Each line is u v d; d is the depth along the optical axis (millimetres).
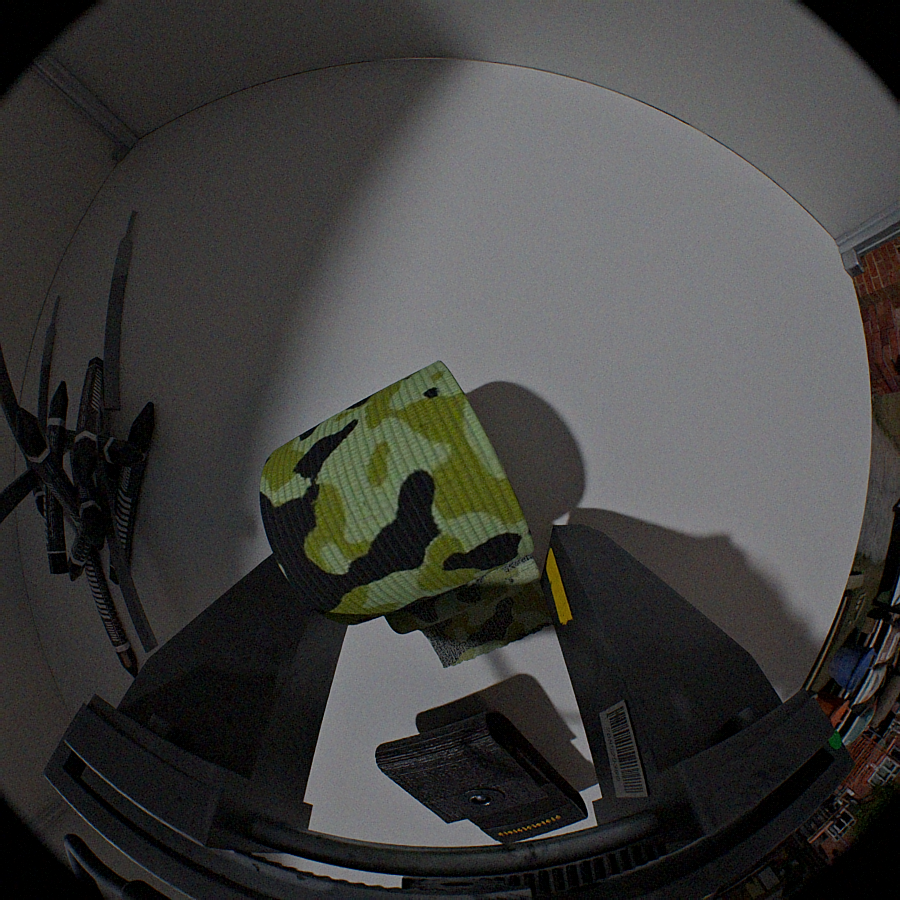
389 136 116
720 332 106
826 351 100
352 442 60
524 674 106
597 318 109
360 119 117
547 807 78
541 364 109
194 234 120
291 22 68
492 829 78
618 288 108
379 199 114
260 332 115
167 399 117
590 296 109
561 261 110
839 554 96
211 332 116
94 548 117
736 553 103
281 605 58
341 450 59
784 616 98
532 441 109
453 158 113
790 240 102
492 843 102
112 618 111
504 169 112
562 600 75
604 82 107
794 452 101
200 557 114
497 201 112
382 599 60
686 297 107
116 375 117
